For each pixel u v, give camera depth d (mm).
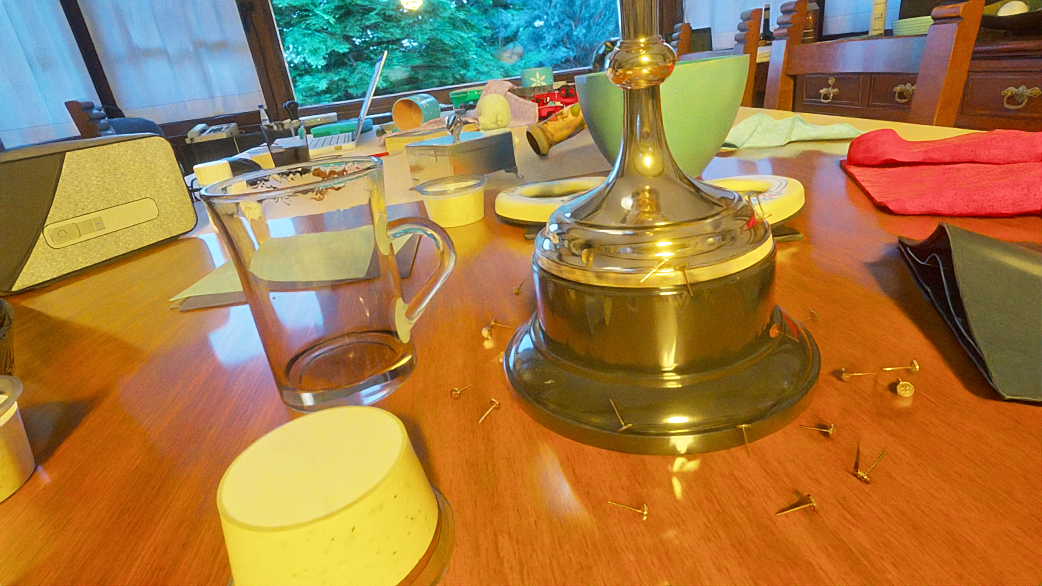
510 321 334
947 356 244
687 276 203
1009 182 372
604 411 215
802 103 2136
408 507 164
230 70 2668
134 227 614
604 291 211
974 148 454
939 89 786
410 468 169
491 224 543
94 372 342
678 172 231
